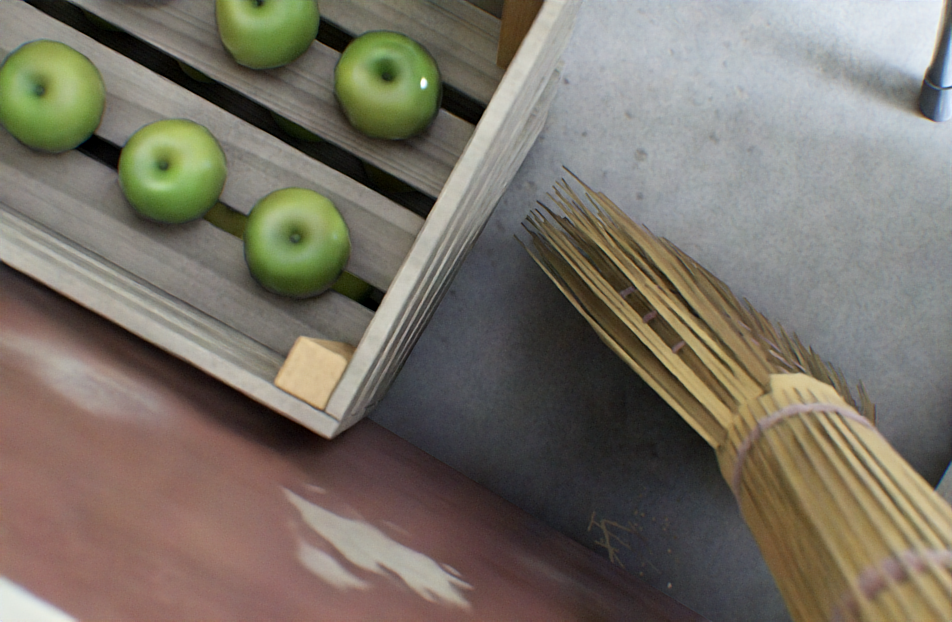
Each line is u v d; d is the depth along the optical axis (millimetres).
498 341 778
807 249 780
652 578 772
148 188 546
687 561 773
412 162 594
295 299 592
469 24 596
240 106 776
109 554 216
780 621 771
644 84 784
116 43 778
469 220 556
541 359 778
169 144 548
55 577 190
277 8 548
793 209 781
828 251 780
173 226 593
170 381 452
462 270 780
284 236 549
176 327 438
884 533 238
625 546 773
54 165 594
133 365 438
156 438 337
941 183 782
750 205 781
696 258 780
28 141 557
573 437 776
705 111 784
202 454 352
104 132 595
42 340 383
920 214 781
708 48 785
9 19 597
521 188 782
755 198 781
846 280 779
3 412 270
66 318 456
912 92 784
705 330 461
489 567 457
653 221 781
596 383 777
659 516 774
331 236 547
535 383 777
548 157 783
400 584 334
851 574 232
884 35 785
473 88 595
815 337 778
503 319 779
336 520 368
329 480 440
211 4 597
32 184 594
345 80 549
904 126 783
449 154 594
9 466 233
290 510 347
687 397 422
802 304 779
